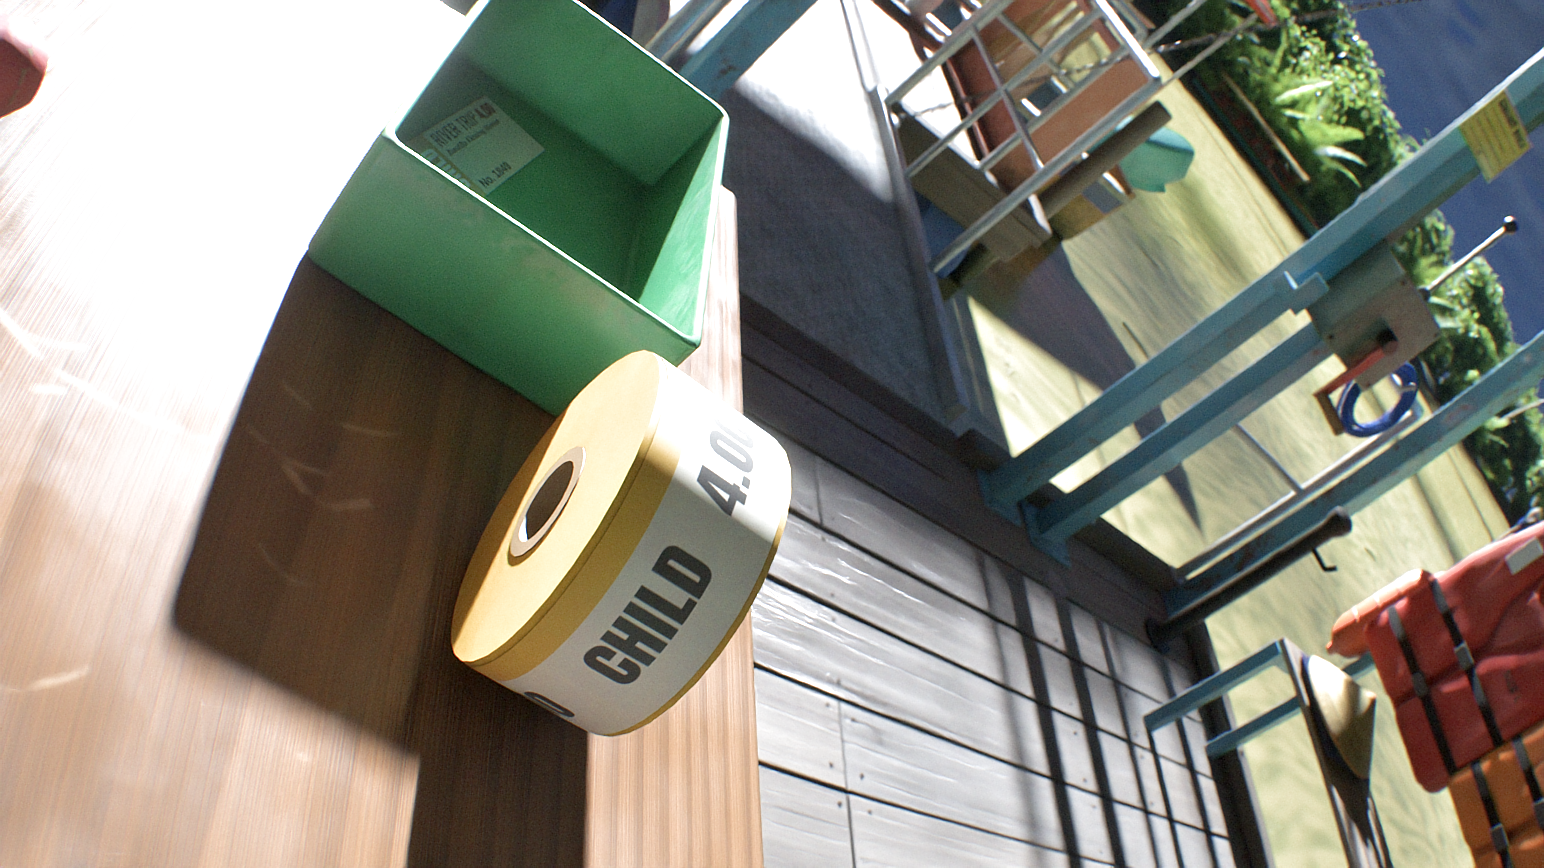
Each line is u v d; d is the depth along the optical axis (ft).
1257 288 7.219
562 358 1.094
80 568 0.659
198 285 0.886
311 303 0.984
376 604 0.856
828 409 7.515
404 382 1.022
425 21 1.415
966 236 9.704
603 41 1.404
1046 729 7.092
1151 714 8.192
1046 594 8.243
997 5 11.314
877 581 6.669
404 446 0.977
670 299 1.215
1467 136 6.047
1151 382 7.666
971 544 7.874
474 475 1.023
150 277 0.846
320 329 0.975
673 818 0.950
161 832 0.600
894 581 6.806
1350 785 6.963
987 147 14.370
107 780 0.589
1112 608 9.007
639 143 1.516
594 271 1.342
